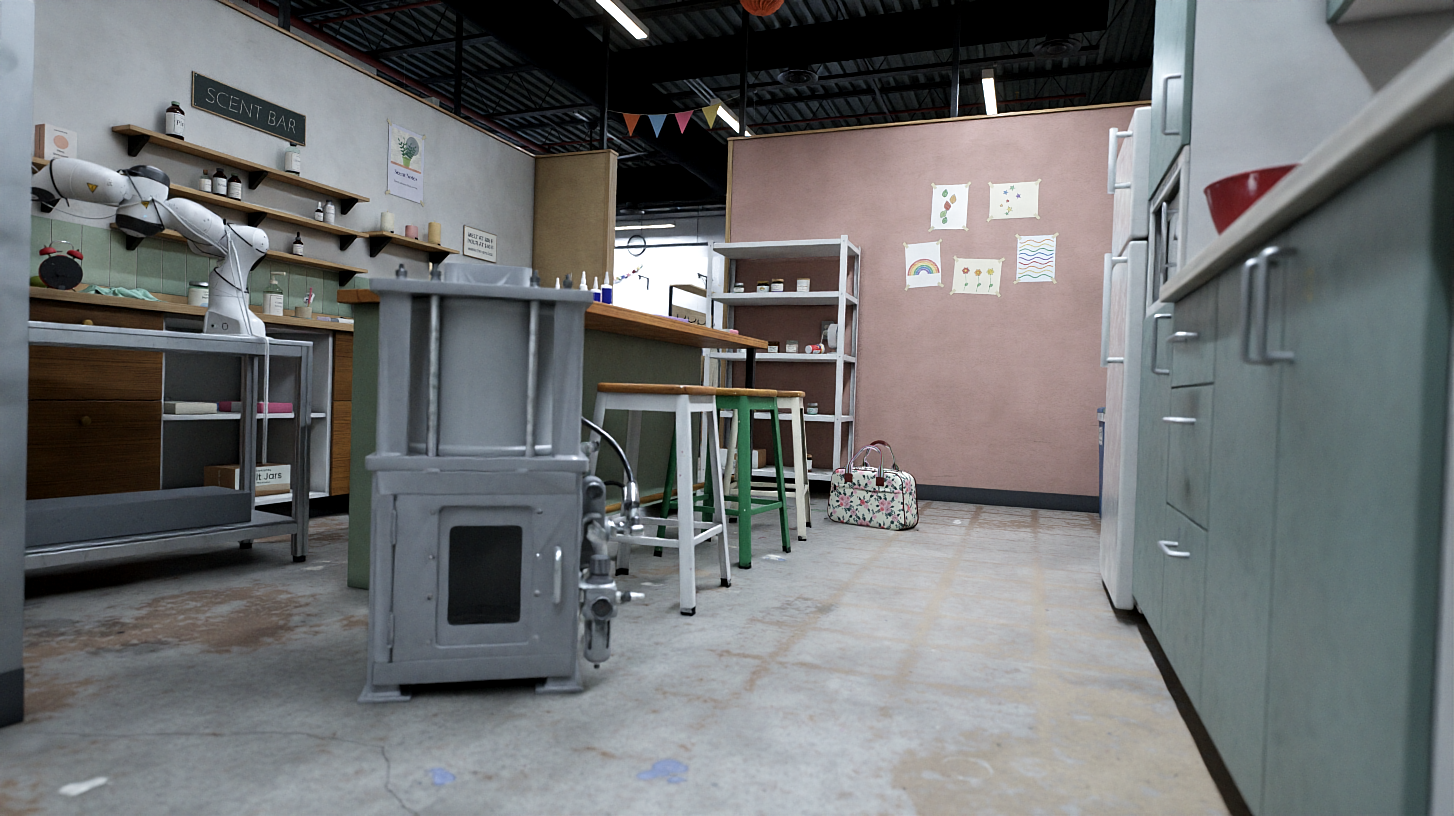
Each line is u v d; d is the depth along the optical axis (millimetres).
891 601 2555
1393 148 716
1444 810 651
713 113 5743
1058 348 4882
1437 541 654
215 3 3782
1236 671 1183
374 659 1613
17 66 1432
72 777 1278
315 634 2037
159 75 3554
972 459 5063
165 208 2456
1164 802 1311
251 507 3034
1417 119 644
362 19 7436
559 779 1323
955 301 5096
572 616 1705
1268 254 993
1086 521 4449
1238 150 1773
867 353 5296
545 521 1686
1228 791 1356
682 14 7101
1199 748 1524
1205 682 1376
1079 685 1845
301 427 2826
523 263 6136
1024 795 1320
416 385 1724
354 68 4556
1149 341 2181
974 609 2490
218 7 3796
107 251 3377
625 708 1627
